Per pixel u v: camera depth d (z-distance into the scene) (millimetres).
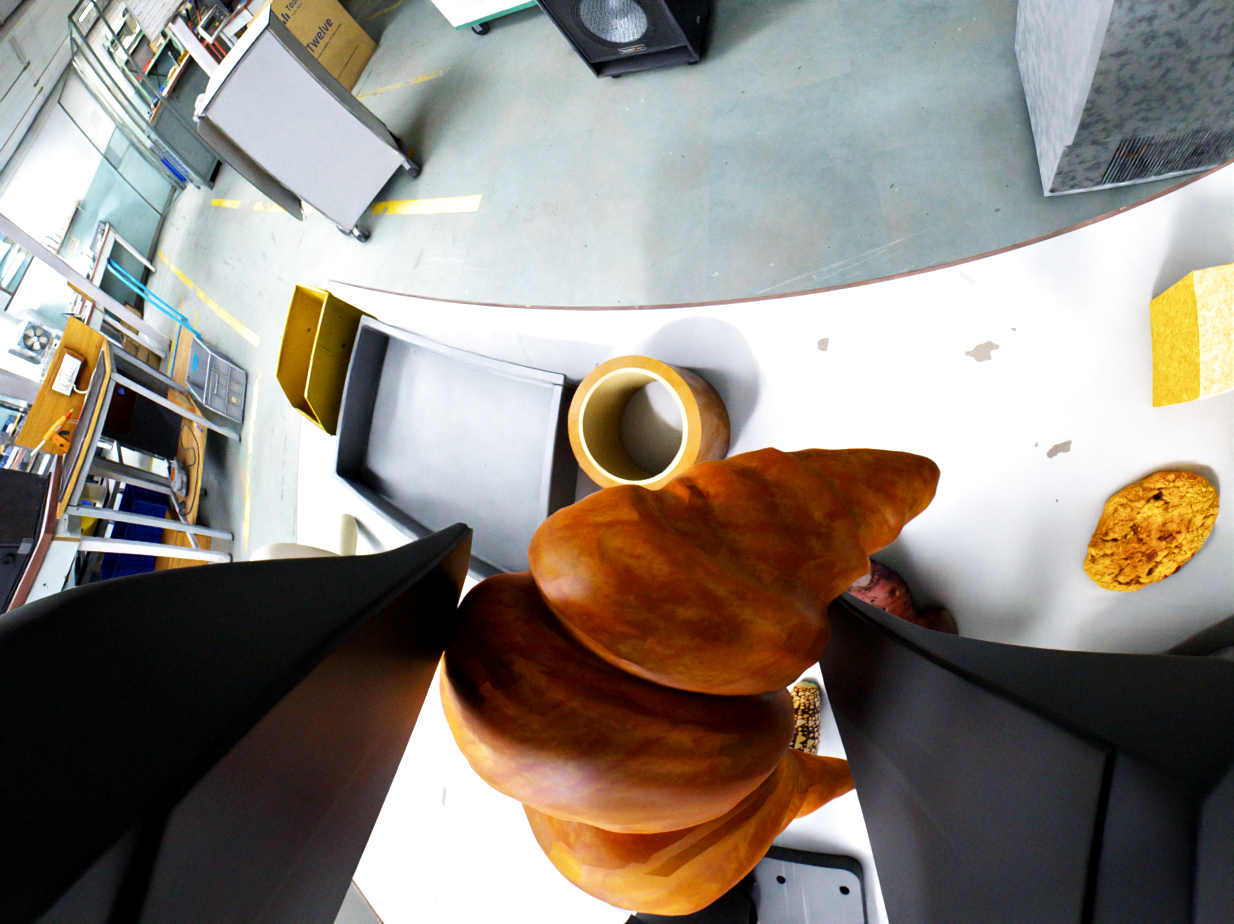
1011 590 117
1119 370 206
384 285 1242
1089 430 185
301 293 333
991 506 171
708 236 1160
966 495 183
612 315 337
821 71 1459
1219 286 166
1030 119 1106
